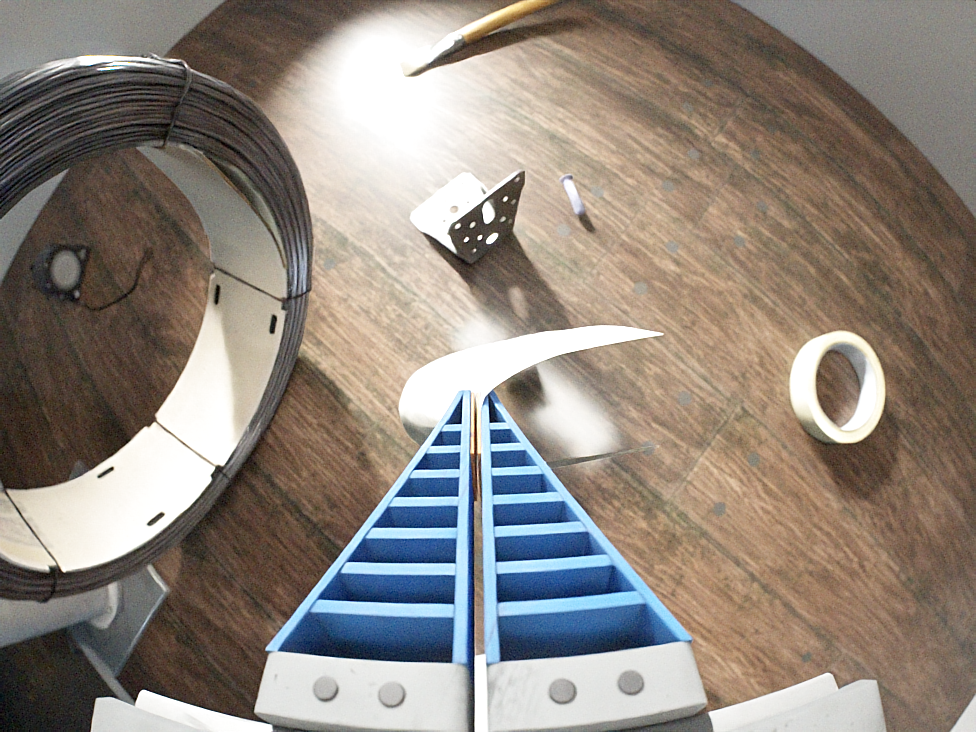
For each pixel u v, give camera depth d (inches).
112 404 15.27
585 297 14.42
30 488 15.11
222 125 7.28
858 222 14.06
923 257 13.58
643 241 14.57
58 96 3.78
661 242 14.52
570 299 14.44
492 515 3.73
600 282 14.46
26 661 42.11
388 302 14.90
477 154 15.55
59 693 41.23
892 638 11.30
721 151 14.91
